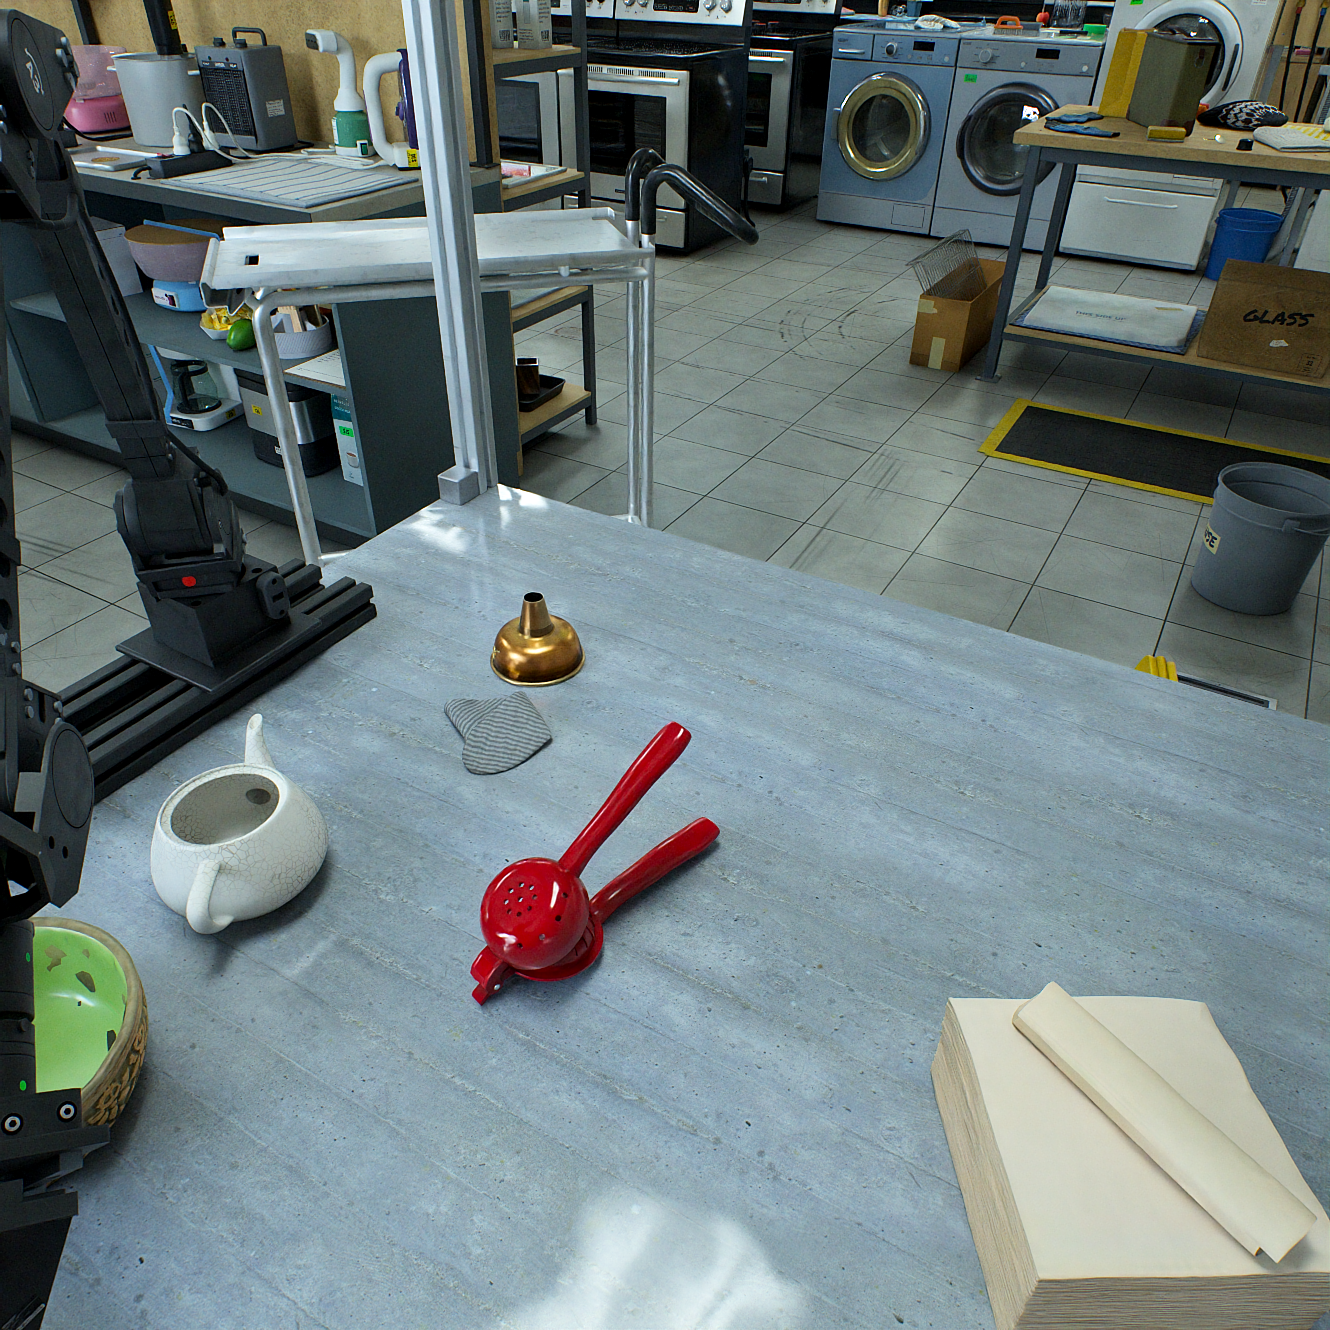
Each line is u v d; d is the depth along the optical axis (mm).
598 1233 595
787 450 3348
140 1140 636
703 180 5188
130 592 2587
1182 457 3335
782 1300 567
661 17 5228
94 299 725
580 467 3222
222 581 942
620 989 732
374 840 848
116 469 3167
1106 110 3672
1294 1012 723
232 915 743
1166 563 2775
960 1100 615
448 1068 679
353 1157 629
